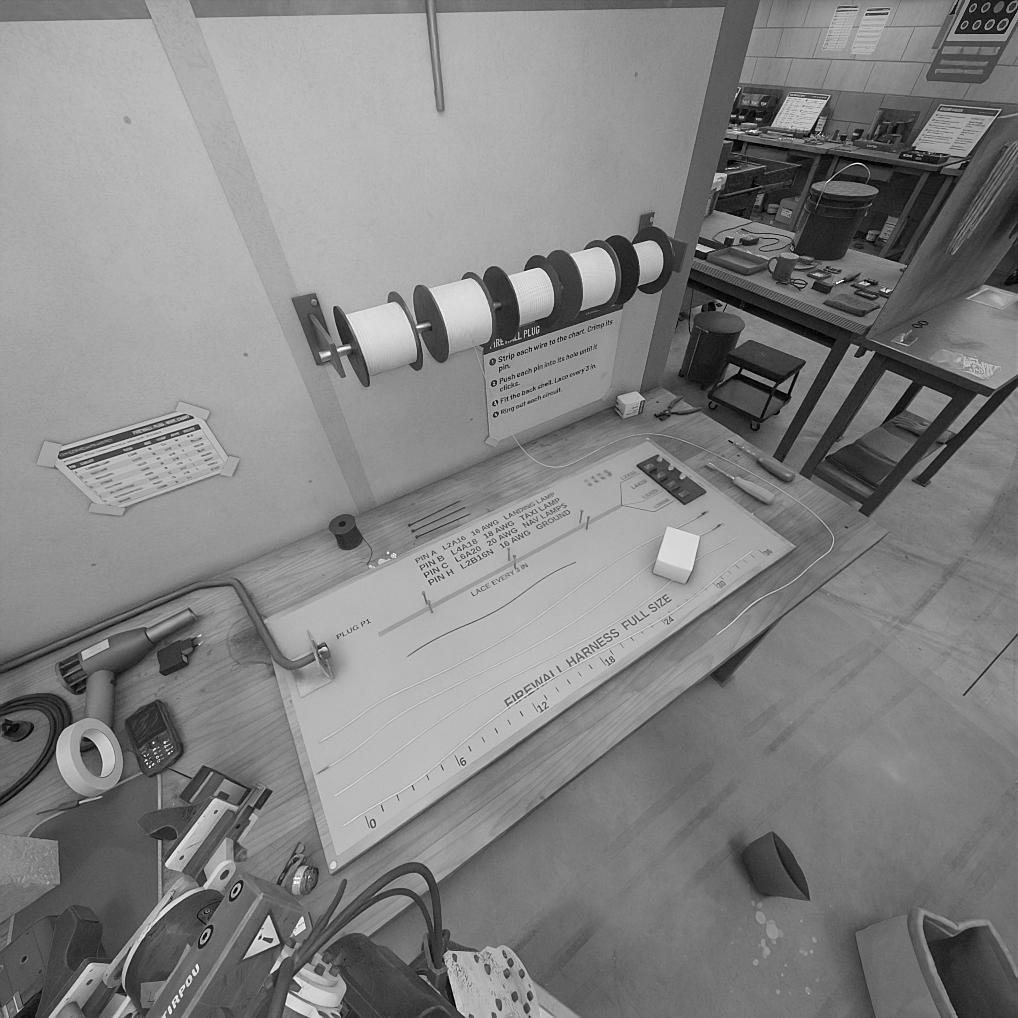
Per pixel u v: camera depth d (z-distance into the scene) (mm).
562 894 1294
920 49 3646
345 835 652
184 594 958
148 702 805
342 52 587
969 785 1455
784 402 2740
